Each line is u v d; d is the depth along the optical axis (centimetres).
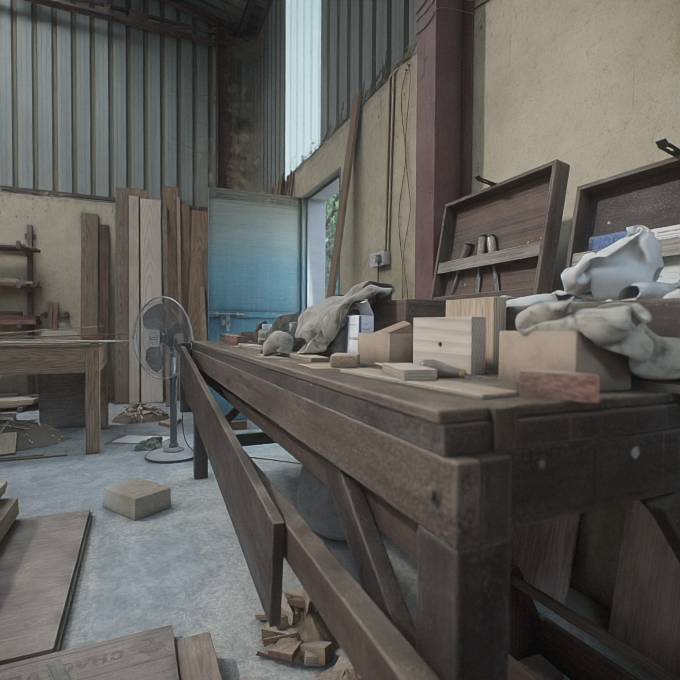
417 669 53.0
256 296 417.7
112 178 587.3
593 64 156.7
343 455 76.3
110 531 209.4
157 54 602.0
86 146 572.5
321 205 440.2
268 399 120.2
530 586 119.6
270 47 574.4
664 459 66.2
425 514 54.5
